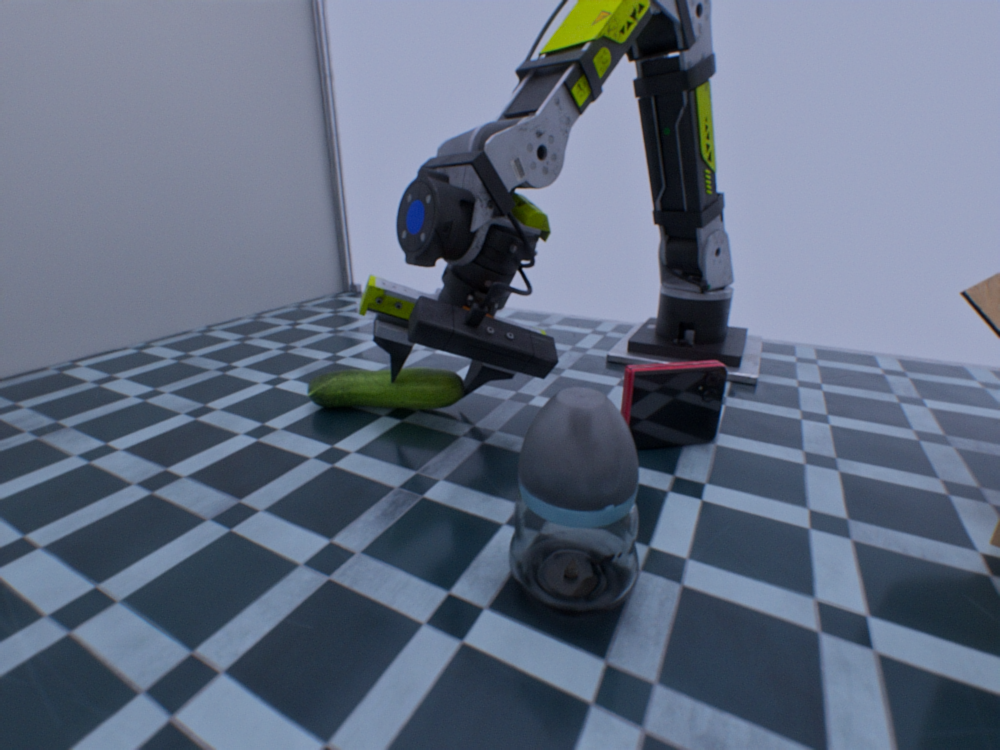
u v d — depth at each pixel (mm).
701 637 267
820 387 588
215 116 807
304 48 931
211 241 833
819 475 413
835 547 332
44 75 617
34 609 287
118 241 714
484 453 449
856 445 460
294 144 945
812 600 291
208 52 782
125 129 701
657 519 361
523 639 267
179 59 747
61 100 635
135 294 745
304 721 227
